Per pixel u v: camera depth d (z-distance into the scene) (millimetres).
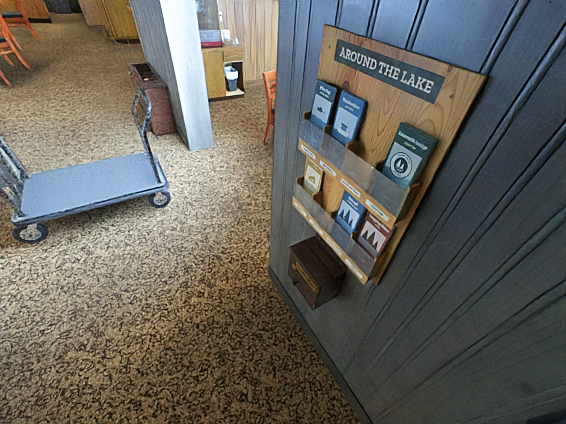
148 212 2526
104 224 2382
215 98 4470
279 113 1212
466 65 532
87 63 5418
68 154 3112
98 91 4466
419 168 648
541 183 491
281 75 1102
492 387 713
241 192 2831
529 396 640
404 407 1092
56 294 1888
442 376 860
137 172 2474
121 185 2326
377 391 1239
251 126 3934
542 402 620
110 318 1792
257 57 4854
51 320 1760
